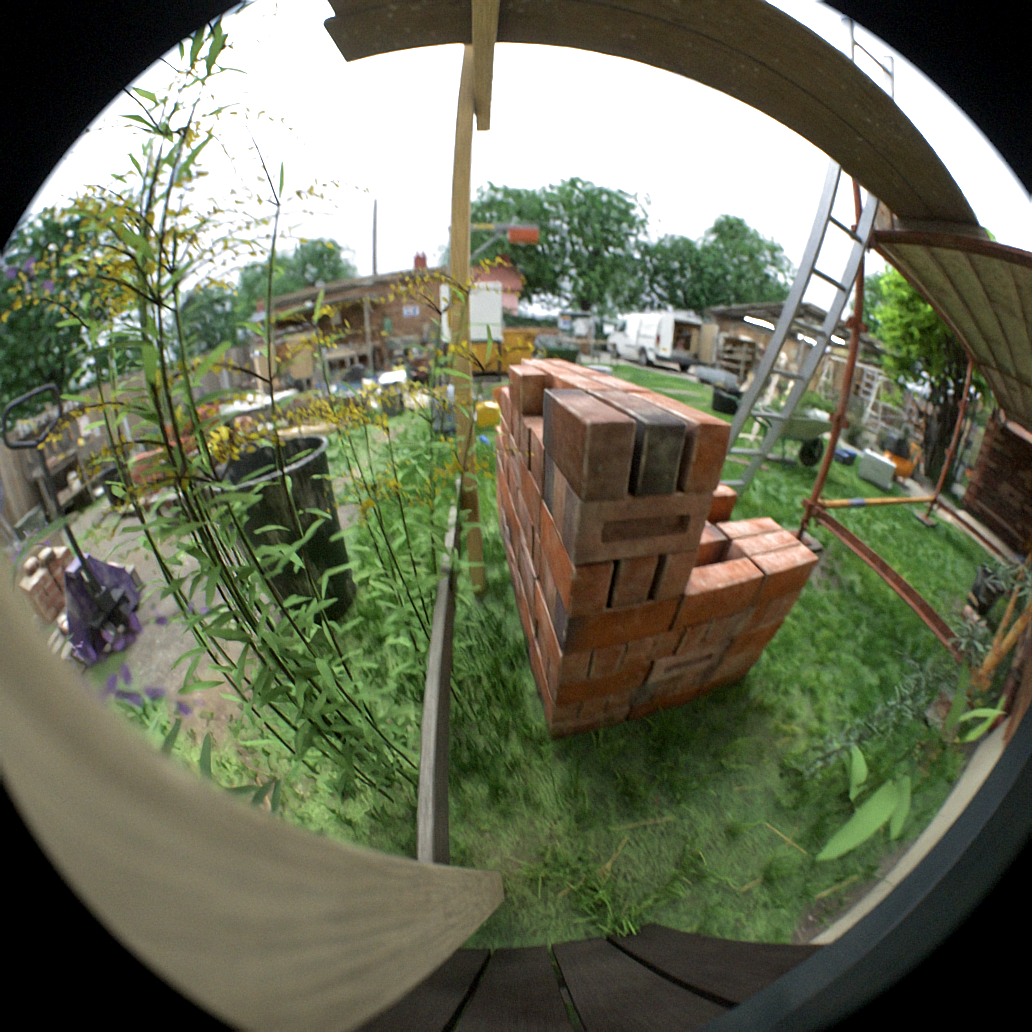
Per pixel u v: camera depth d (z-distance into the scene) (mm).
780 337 1091
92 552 1171
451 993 100
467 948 281
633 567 488
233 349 5644
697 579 590
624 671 650
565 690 637
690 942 171
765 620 704
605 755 682
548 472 567
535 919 364
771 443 1603
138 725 472
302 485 839
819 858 247
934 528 1690
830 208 559
